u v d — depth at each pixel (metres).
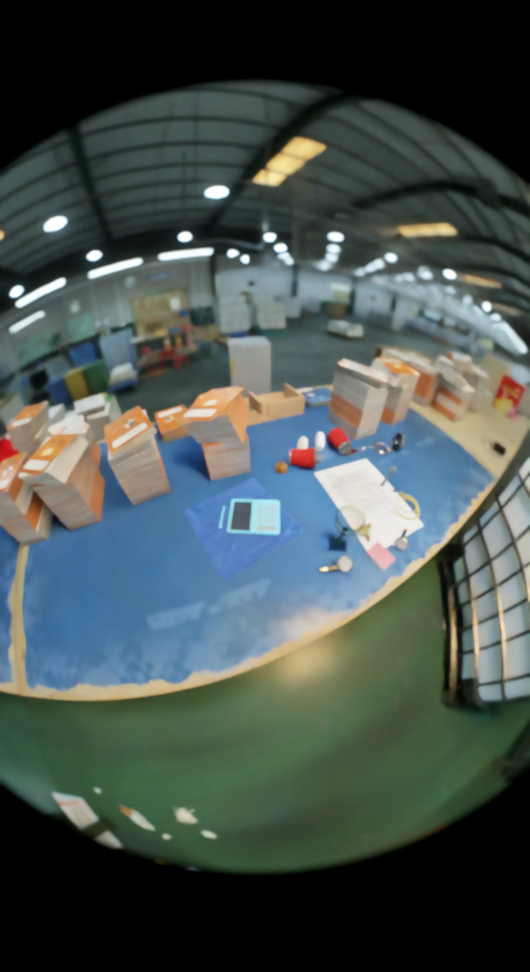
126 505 0.851
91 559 0.669
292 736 0.663
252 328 6.151
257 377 2.523
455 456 1.052
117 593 0.593
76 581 0.600
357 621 1.137
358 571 0.650
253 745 0.628
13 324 2.886
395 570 0.637
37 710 0.452
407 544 0.700
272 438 1.145
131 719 0.664
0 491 0.478
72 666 0.386
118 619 0.532
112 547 0.712
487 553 0.813
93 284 3.568
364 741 0.569
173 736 0.632
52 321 3.611
